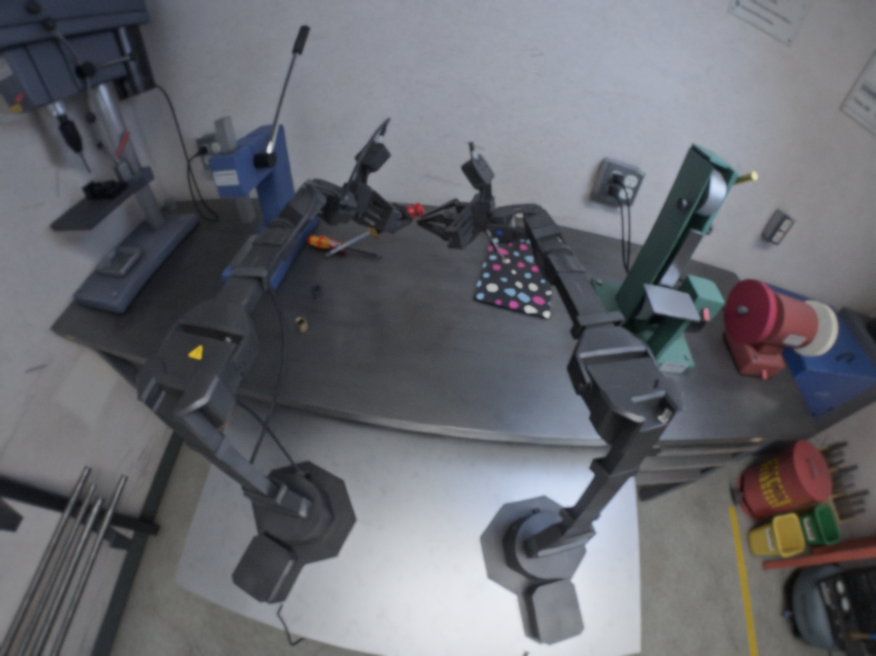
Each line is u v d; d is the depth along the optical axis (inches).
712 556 38.68
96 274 24.38
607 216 34.94
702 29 16.87
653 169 29.16
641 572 38.62
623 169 28.41
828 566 27.39
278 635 30.10
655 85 22.32
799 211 26.72
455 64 24.54
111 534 20.56
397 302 26.64
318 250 30.27
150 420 38.66
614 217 34.84
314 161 33.50
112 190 19.87
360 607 17.04
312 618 15.97
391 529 21.16
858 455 33.12
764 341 21.23
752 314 20.60
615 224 35.53
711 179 14.25
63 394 23.04
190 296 25.40
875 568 20.60
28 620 13.29
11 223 15.37
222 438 10.70
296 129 30.33
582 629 14.93
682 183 16.72
